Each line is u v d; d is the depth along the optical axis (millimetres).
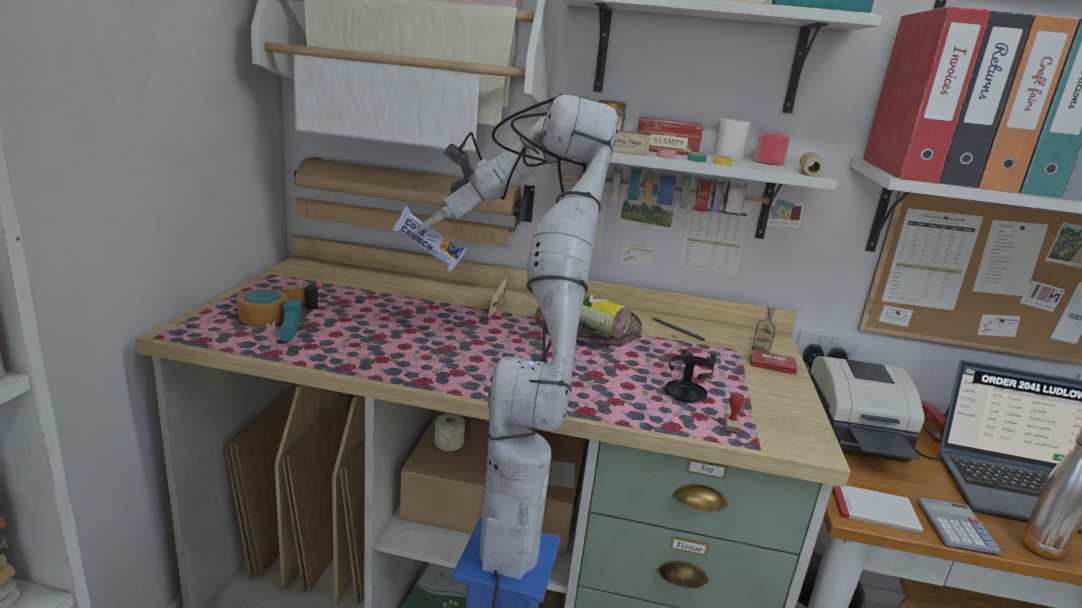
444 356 1453
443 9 1552
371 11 1587
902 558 1334
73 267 1270
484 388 1336
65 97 1194
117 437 1454
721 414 1325
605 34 1642
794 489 1245
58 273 1239
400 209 1745
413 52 1595
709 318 1799
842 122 1607
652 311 1825
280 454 1709
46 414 836
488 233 1725
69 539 904
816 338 1788
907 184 1332
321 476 1884
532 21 1532
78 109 1225
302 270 1880
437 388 1319
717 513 1296
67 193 1231
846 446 1529
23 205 1147
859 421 1507
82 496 1381
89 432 1374
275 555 1957
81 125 1237
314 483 1847
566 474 1586
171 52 1431
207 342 1412
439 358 1442
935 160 1314
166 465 1549
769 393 1432
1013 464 1529
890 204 1647
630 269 1837
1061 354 1668
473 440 1686
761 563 1314
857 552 1336
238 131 1703
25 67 1109
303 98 1634
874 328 1743
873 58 1548
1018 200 1301
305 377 1348
